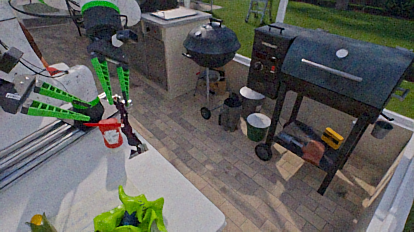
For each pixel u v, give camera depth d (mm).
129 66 3280
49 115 498
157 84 2866
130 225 738
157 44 2482
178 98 2834
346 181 1863
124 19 749
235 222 1561
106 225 688
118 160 1007
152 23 2354
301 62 1386
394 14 7036
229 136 2279
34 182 904
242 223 1557
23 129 1160
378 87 1193
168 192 881
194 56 2128
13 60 447
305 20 6117
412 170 1314
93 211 811
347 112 1410
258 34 1645
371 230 1073
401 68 1149
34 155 1012
